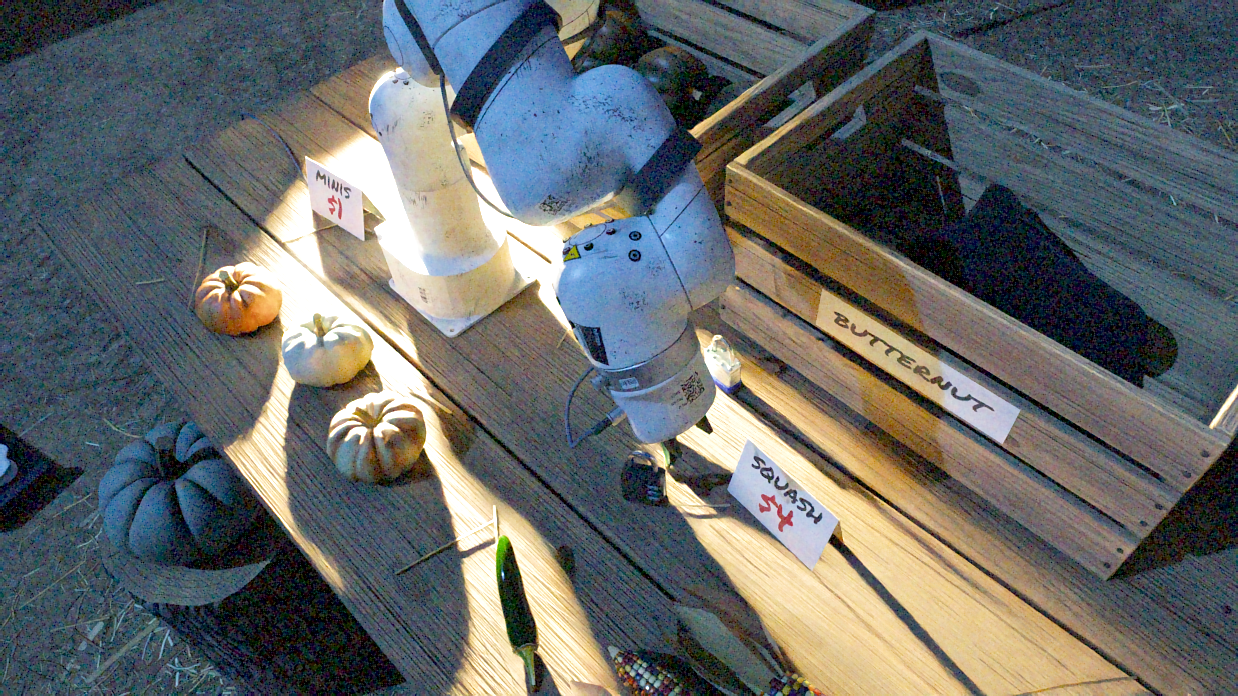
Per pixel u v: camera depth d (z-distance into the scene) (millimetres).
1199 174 785
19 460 1944
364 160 1174
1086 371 617
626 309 551
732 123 844
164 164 1190
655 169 534
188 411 906
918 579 747
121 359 2158
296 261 1051
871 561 759
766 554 769
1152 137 797
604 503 810
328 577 775
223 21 3252
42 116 2890
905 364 759
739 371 872
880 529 779
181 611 1239
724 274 562
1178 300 871
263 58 3066
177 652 1661
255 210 1116
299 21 3225
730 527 788
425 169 829
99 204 1139
